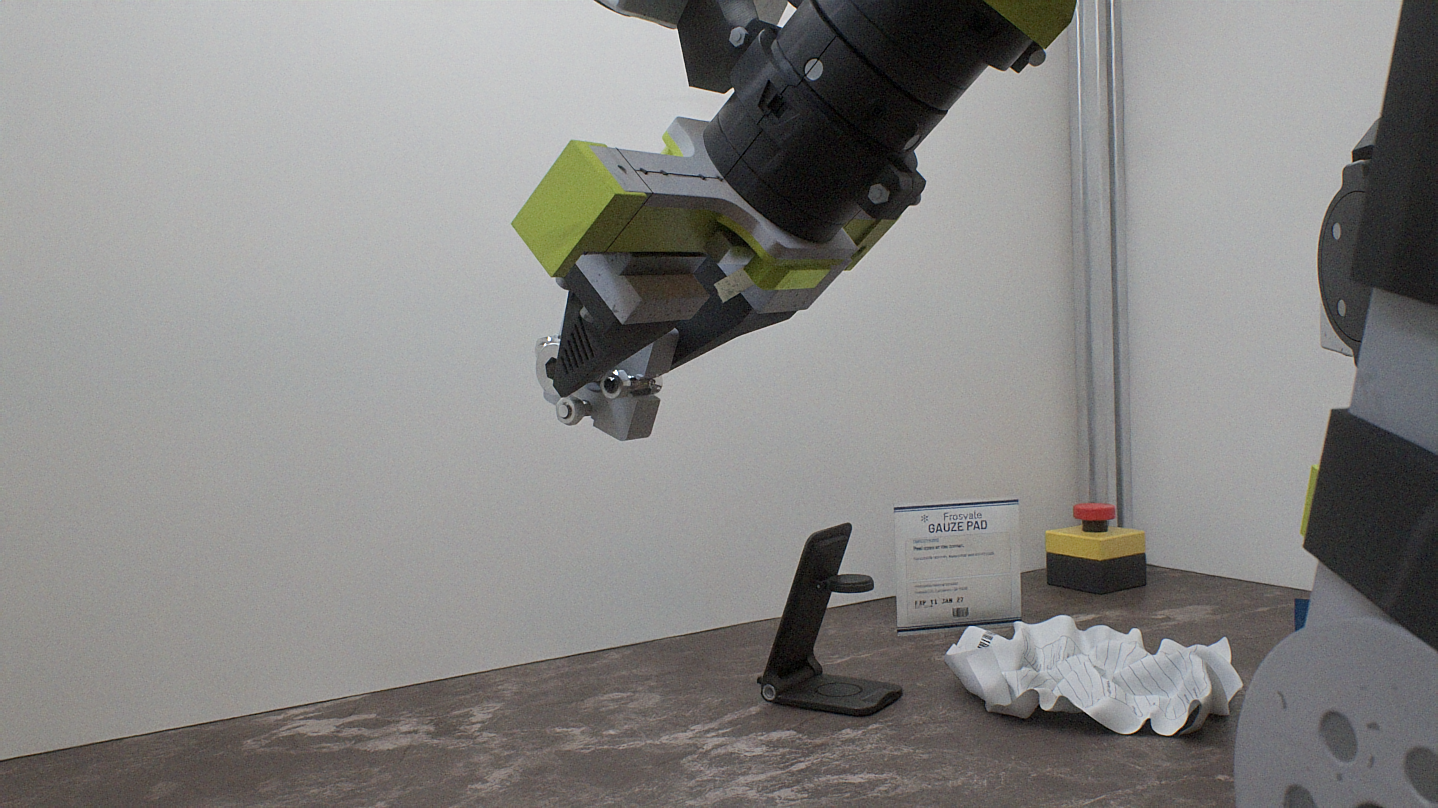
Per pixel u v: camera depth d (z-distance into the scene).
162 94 0.782
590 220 0.314
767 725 0.754
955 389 1.166
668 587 0.994
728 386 1.023
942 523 0.975
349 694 0.853
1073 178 1.246
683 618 1.003
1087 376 1.246
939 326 1.153
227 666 0.809
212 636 0.803
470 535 0.900
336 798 0.654
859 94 0.342
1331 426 0.149
